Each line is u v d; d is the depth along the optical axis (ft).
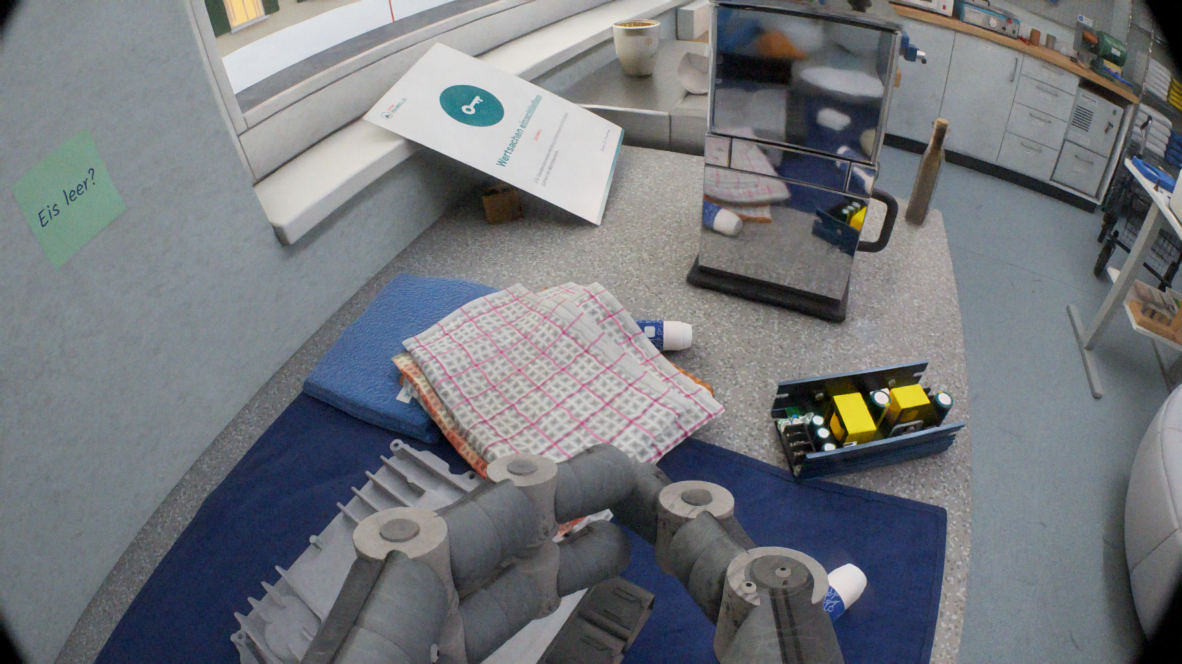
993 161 7.485
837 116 1.035
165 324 1.070
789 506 1.005
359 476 1.157
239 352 1.324
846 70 0.950
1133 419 3.596
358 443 1.230
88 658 0.700
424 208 1.948
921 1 6.589
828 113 1.041
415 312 1.478
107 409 0.928
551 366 1.230
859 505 0.977
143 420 1.040
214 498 1.100
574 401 1.144
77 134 0.700
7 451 0.630
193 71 0.937
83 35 0.614
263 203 1.462
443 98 1.850
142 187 0.915
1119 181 6.234
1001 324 5.049
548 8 2.958
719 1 0.980
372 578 0.189
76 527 0.827
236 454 1.225
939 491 0.962
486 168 1.756
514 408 1.147
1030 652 2.415
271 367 1.451
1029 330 4.906
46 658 0.626
